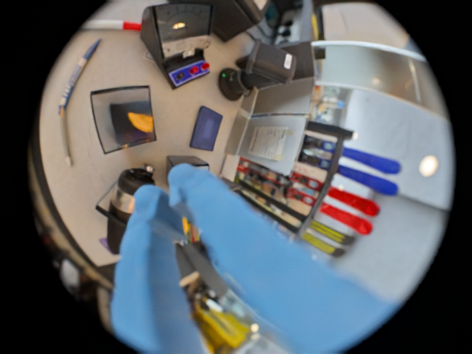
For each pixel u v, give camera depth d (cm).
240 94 26.3
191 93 17.7
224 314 123.8
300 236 59.6
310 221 56.9
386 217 55.1
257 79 17.5
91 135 6.3
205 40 9.7
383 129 84.5
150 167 14.7
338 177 301.8
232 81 20.1
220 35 13.1
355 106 227.2
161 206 6.0
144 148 14.7
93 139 6.7
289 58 11.1
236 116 30.5
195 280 54.9
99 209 6.4
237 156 38.1
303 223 60.4
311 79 17.3
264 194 91.9
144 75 9.5
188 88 16.7
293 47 11.6
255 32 19.3
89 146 6.4
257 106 32.4
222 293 45.2
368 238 70.6
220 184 6.1
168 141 18.2
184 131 20.2
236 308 93.4
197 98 19.3
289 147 21.9
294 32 17.4
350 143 256.0
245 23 9.5
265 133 27.7
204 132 23.3
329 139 442.6
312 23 7.7
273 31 23.8
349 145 263.1
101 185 9.0
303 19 7.4
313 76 17.2
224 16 8.0
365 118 155.5
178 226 6.5
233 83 20.4
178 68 12.0
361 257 62.3
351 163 217.2
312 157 60.0
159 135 16.3
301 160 65.5
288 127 22.5
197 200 5.2
